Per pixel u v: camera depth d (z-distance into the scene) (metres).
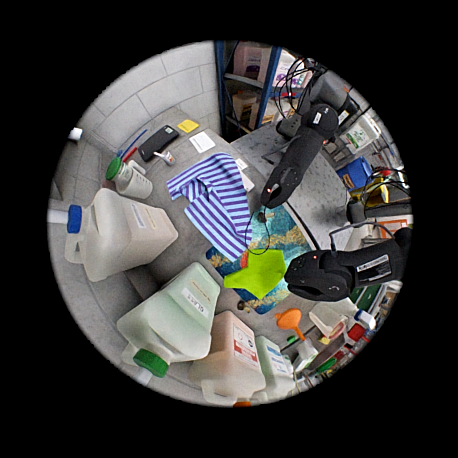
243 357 0.136
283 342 0.276
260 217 0.301
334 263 0.109
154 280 0.302
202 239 0.322
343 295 0.081
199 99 0.453
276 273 0.300
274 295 0.302
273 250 0.304
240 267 0.312
